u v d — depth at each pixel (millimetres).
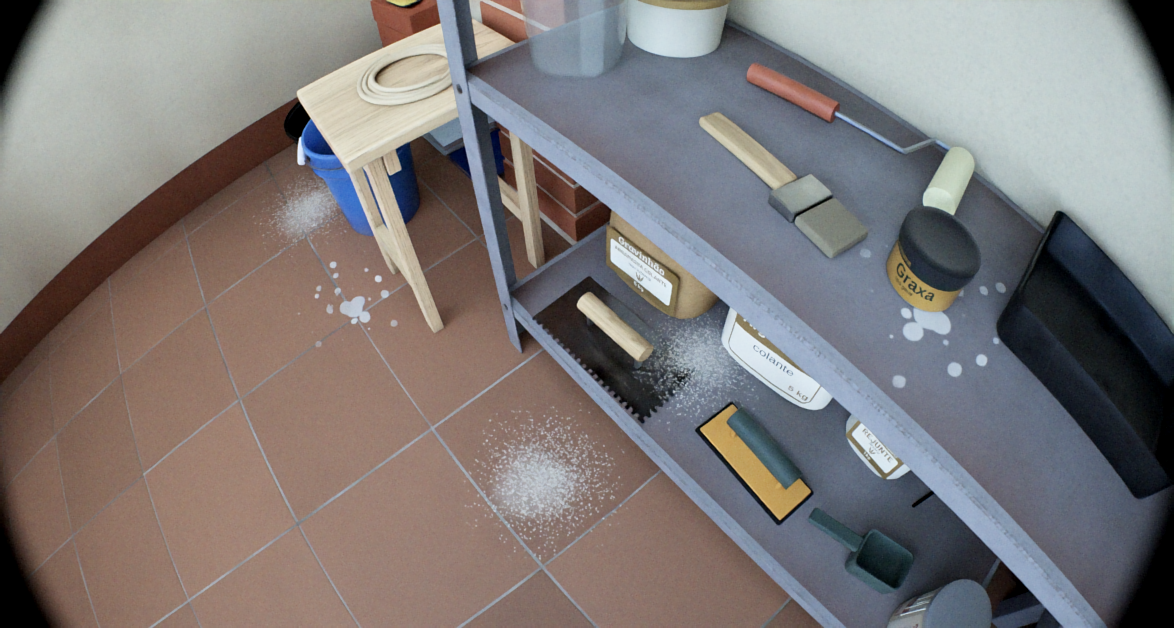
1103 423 285
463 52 572
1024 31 349
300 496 856
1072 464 297
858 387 351
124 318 1084
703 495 718
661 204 449
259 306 1091
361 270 1136
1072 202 397
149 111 1022
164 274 1161
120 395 959
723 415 770
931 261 348
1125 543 248
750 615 738
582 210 1072
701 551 803
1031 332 328
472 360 1007
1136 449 255
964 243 360
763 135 501
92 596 680
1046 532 272
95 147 947
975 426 326
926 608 502
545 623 746
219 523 814
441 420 942
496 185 751
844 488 709
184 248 1208
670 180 465
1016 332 342
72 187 945
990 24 378
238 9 1040
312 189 1295
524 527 834
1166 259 310
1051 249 409
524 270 1121
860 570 606
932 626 480
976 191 464
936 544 643
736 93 541
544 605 762
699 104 529
